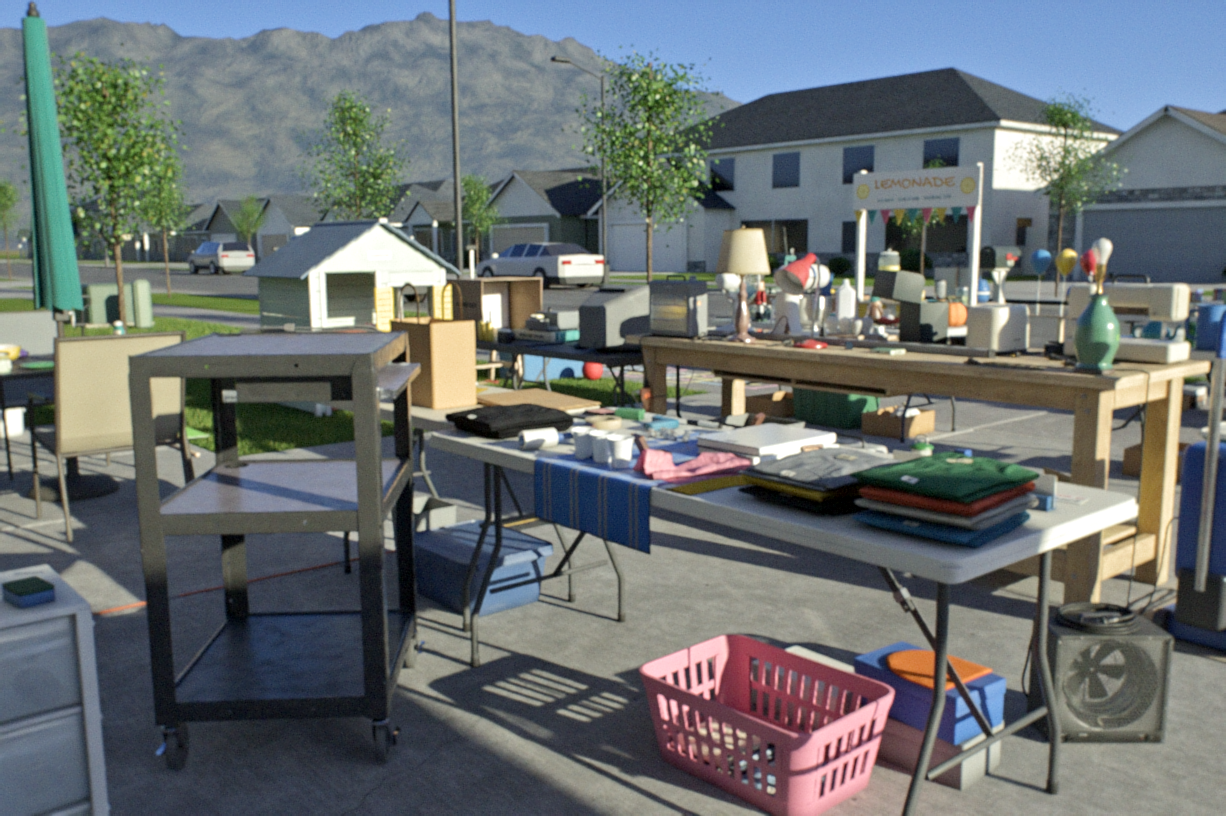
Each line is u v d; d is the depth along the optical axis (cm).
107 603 396.6
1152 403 401.1
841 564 438.0
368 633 261.5
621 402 565.4
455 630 366.0
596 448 278.7
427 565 391.6
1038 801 251.2
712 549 460.9
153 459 251.3
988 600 392.6
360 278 945.3
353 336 303.9
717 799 253.2
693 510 240.3
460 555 380.9
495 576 378.0
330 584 417.0
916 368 406.1
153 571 255.4
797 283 453.9
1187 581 341.6
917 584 411.6
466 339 378.3
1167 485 402.4
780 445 277.0
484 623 372.6
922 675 263.0
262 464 315.5
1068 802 250.7
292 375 250.9
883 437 723.8
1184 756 272.6
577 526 273.4
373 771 268.0
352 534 489.3
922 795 254.4
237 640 304.6
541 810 248.9
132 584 418.8
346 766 270.7
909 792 213.7
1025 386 379.5
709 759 257.6
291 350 264.4
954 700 252.1
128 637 361.7
